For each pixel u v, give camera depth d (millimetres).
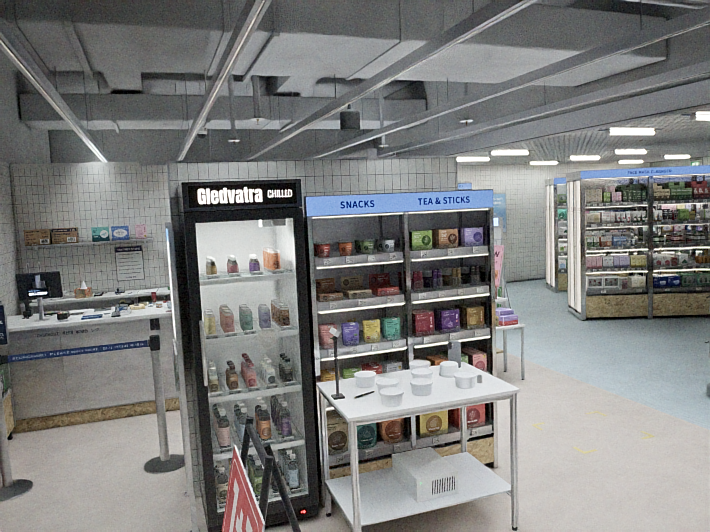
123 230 6726
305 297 3121
